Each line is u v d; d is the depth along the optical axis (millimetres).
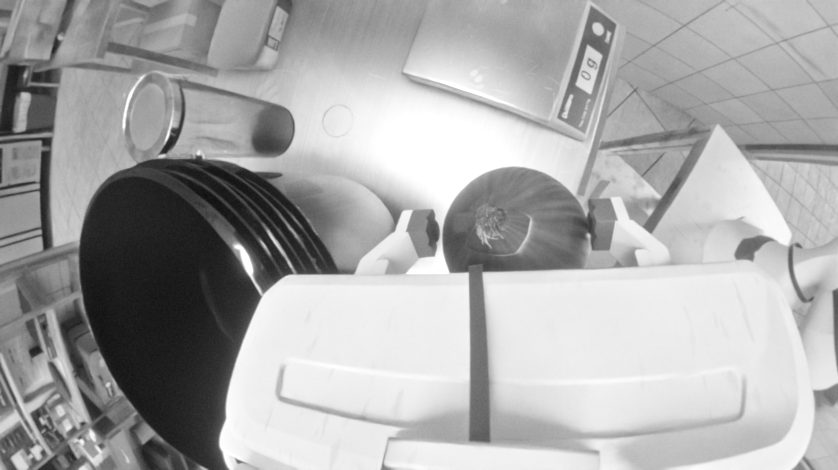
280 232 212
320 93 494
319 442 79
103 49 569
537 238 126
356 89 484
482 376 74
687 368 63
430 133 484
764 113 668
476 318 90
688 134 555
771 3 263
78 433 1056
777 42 348
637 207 1032
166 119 258
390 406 86
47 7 427
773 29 324
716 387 58
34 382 1032
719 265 78
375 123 493
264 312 122
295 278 131
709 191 483
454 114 471
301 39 474
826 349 174
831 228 957
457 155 486
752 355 56
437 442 63
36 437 763
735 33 445
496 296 98
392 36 453
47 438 2024
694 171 482
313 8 457
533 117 398
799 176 981
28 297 882
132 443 2056
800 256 267
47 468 1938
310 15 461
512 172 143
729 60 566
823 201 948
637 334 75
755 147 920
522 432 71
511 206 127
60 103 1718
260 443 83
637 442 56
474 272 106
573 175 462
